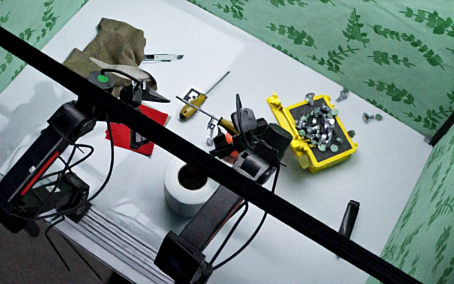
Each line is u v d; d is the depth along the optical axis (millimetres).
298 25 1735
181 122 1747
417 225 1345
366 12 1529
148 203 1629
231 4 1834
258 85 1824
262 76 1840
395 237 1543
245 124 1293
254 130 1355
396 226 1632
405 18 1461
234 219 1630
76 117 1227
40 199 1317
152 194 1642
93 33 1862
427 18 1415
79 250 2476
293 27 1756
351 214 1626
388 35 1549
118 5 1919
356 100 1833
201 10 1935
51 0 1712
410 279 688
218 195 1167
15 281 2388
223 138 1364
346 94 1827
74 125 1220
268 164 1215
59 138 1216
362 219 1660
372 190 1702
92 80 1240
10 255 2436
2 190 1179
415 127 1792
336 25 1640
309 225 714
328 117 1709
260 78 1836
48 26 1782
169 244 1107
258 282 1558
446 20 1380
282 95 1816
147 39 1867
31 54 788
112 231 1564
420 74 1593
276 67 1860
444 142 1623
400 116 1794
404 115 1779
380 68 1675
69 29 1862
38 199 1315
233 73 1836
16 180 1186
